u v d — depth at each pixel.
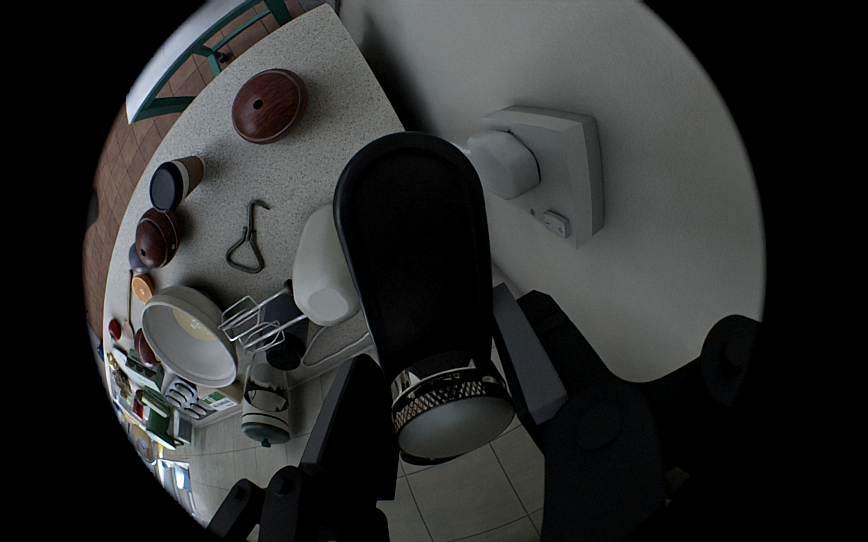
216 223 0.301
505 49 0.129
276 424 0.378
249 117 0.182
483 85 0.191
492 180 0.175
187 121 0.193
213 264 0.331
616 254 0.160
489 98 0.199
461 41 0.161
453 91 0.249
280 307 0.365
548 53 0.100
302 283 0.222
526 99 0.155
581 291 0.248
